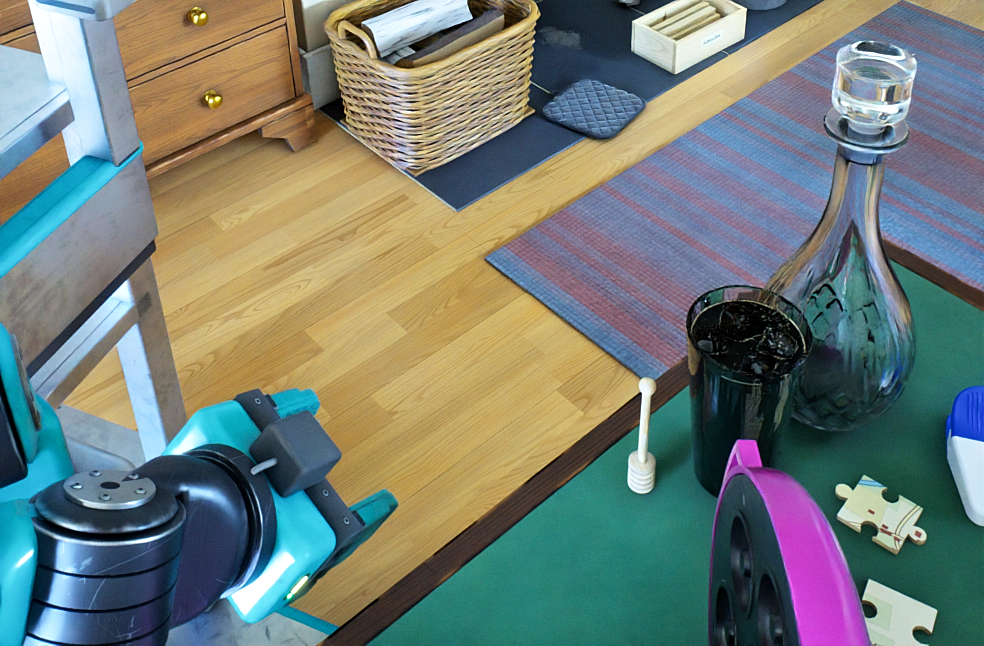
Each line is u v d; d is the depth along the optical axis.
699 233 2.177
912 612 0.765
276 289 2.094
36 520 0.471
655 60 2.704
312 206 2.301
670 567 0.804
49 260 0.922
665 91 2.613
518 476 1.720
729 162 2.367
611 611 0.778
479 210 2.270
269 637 1.367
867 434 0.897
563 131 2.486
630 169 2.359
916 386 0.937
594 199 2.278
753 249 2.132
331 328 2.003
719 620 0.698
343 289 2.087
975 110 2.496
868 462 0.874
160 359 1.209
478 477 1.721
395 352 1.948
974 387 0.883
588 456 0.888
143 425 1.249
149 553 0.470
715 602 0.701
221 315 2.041
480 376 1.894
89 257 0.968
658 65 2.701
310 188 2.352
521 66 2.443
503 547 0.823
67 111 1.010
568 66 2.717
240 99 2.330
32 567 0.461
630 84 2.638
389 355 1.942
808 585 0.541
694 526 0.832
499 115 2.453
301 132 2.455
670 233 2.180
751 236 2.164
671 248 2.143
